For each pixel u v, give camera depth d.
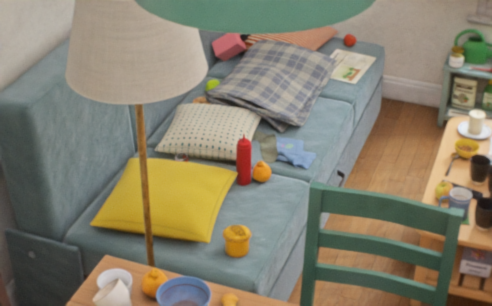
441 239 2.959
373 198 2.219
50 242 2.880
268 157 3.288
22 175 2.792
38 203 2.838
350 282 2.353
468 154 3.320
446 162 3.339
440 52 4.355
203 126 3.285
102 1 1.929
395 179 3.943
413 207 2.188
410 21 4.328
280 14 1.129
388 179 3.944
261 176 3.117
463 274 3.378
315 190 2.243
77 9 1.998
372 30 4.432
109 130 3.163
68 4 3.149
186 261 2.775
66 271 2.917
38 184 2.796
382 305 3.230
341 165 3.650
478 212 2.927
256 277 2.723
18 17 2.854
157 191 2.889
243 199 3.062
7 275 3.109
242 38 3.896
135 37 1.951
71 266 2.893
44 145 2.760
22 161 2.758
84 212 3.009
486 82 4.346
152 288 2.136
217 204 2.920
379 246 2.277
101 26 1.951
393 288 2.317
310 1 1.143
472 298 3.258
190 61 2.054
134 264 2.283
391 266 3.423
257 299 2.170
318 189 2.238
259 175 3.118
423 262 2.244
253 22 1.124
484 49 4.151
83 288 2.200
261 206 3.027
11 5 2.799
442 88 4.226
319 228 2.305
